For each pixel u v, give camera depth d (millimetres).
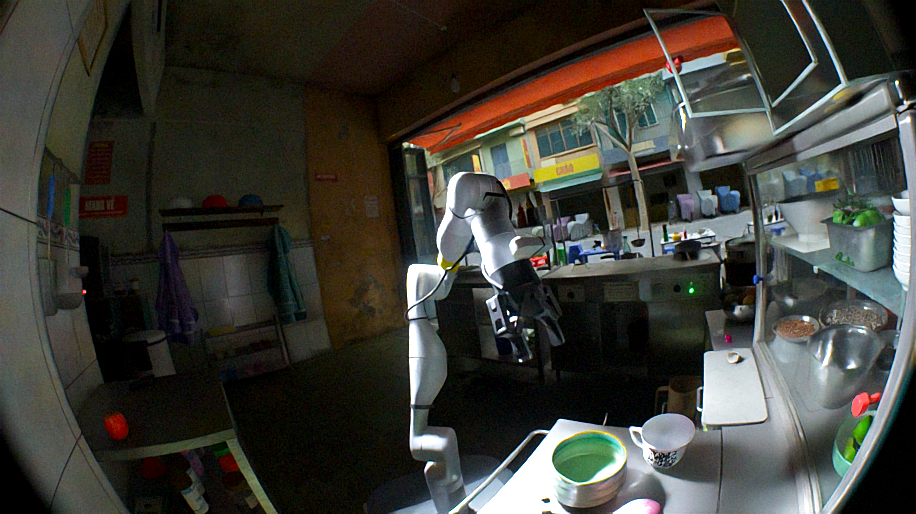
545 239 440
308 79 3014
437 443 515
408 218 3759
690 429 252
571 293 1536
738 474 144
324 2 1921
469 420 1392
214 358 1772
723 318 610
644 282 1240
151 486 272
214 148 2244
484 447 1129
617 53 2360
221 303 2093
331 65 2866
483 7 2331
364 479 942
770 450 134
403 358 2496
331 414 1545
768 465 114
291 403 1666
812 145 150
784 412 165
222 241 2213
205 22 1593
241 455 385
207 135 2193
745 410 245
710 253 1135
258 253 2466
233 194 2358
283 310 2359
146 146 1699
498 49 2515
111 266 1337
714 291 961
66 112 325
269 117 2728
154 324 1557
